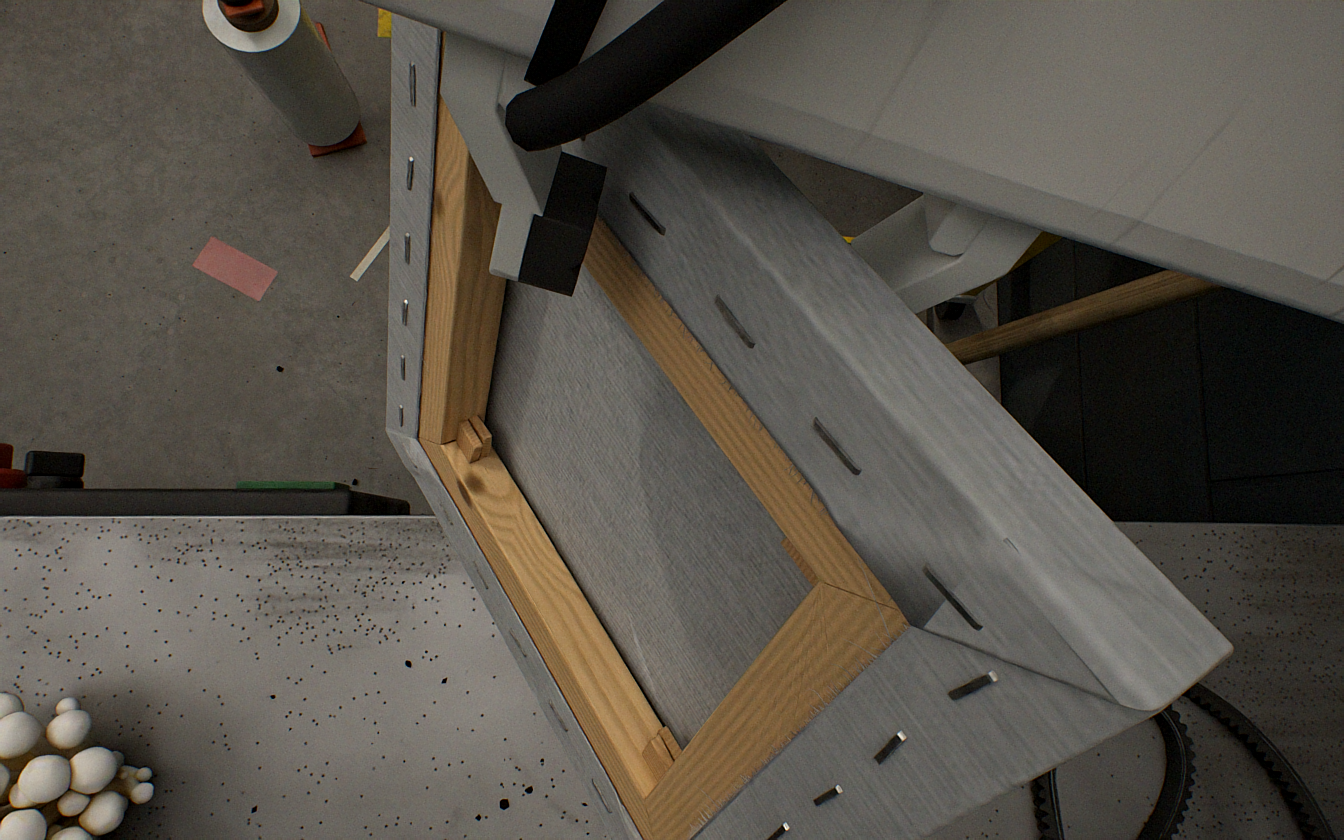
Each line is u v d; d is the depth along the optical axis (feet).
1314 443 2.545
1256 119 0.368
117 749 1.528
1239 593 1.686
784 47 0.361
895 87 0.369
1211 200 0.396
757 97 0.377
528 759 1.566
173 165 4.386
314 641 1.569
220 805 1.527
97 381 4.231
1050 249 4.033
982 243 0.454
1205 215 0.402
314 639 1.570
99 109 4.399
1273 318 2.702
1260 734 1.611
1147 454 3.295
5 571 1.554
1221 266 0.423
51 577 1.557
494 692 1.577
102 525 1.573
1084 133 0.377
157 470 4.195
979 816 1.603
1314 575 1.699
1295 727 1.660
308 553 1.588
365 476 4.250
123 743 1.530
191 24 4.483
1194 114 0.368
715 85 0.375
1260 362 2.750
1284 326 2.660
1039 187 0.398
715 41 0.322
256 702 1.551
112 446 4.197
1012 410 4.374
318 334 4.324
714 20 0.314
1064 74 0.360
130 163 4.374
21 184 4.328
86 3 4.462
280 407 4.267
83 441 4.192
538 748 1.569
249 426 4.247
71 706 1.424
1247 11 0.338
